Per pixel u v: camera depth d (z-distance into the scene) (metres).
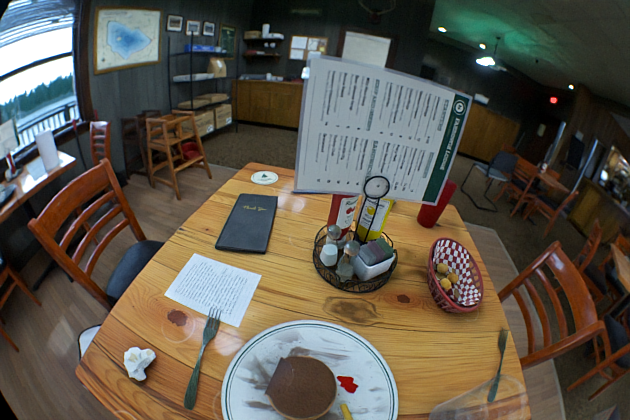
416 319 0.384
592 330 0.243
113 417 0.295
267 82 3.239
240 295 0.372
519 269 1.593
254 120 3.697
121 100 1.409
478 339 0.342
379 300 0.416
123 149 1.574
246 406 0.202
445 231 0.656
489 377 0.266
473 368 0.288
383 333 0.354
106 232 1.146
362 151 0.351
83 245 0.415
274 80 3.412
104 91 1.151
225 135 3.198
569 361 0.709
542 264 0.593
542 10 1.140
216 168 2.252
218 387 0.224
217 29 2.379
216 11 2.145
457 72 4.913
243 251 0.460
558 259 0.523
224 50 2.767
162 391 0.182
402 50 3.024
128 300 0.281
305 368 0.250
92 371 0.137
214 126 2.830
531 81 4.138
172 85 2.073
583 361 0.651
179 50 1.913
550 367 0.731
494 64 3.285
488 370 0.279
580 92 2.224
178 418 0.158
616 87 1.120
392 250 0.443
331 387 0.232
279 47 3.308
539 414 0.477
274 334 0.305
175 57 1.908
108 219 0.554
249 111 3.612
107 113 1.288
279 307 0.370
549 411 0.460
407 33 2.830
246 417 0.188
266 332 0.304
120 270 0.560
